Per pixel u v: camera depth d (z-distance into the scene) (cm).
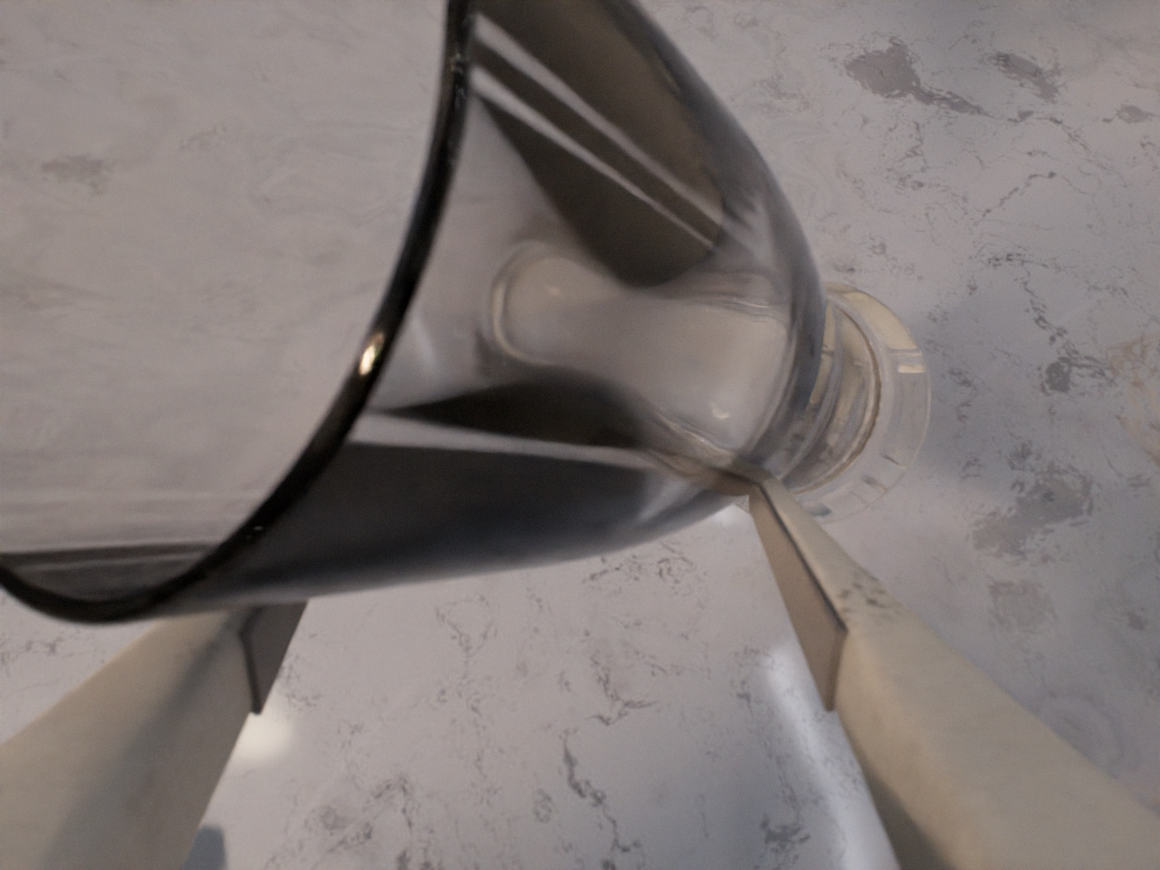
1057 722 25.8
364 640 27.5
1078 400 31.2
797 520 12.3
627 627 27.5
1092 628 27.2
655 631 27.5
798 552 11.4
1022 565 28.2
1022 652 26.9
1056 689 26.3
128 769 7.2
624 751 25.7
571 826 24.8
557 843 24.6
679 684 26.6
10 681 27.2
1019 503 29.3
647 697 26.5
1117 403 31.1
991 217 35.4
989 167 36.8
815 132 38.1
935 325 32.9
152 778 7.3
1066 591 27.8
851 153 37.4
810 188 36.5
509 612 27.9
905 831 7.9
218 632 9.1
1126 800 7.1
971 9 41.9
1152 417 30.8
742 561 28.5
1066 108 38.4
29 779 7.0
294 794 25.4
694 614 27.7
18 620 28.1
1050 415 30.9
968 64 40.0
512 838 24.7
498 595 28.2
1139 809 7.0
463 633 27.6
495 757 25.7
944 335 32.7
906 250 34.7
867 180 36.6
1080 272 34.0
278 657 10.2
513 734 26.0
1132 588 27.8
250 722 26.4
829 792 25.0
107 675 8.3
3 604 28.4
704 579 28.2
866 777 9.0
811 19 41.8
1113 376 31.6
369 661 27.2
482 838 24.7
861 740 9.1
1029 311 33.1
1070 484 29.6
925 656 9.1
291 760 25.8
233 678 9.0
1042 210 35.6
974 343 32.5
